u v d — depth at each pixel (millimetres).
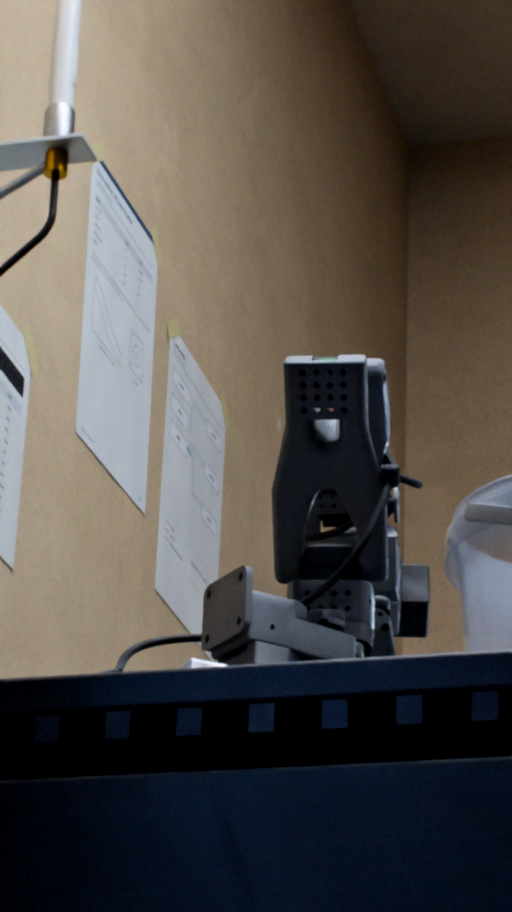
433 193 4018
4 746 1485
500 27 3757
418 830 1350
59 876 1391
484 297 3921
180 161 2805
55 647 2299
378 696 1387
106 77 2572
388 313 3811
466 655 1382
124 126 2617
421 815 1353
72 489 2376
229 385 2928
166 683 1420
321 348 3380
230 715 1421
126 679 1427
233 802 1383
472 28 3761
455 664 1381
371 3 3712
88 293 2462
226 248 2961
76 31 2139
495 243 3954
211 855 1374
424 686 1381
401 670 1388
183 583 2691
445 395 3871
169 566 2648
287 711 1412
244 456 2967
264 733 1396
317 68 3482
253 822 1375
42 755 1498
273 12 3266
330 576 1619
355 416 1602
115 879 1382
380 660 1394
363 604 1606
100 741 1471
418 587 1781
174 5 2829
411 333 3928
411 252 3985
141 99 2682
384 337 3771
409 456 3845
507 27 3756
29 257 2311
